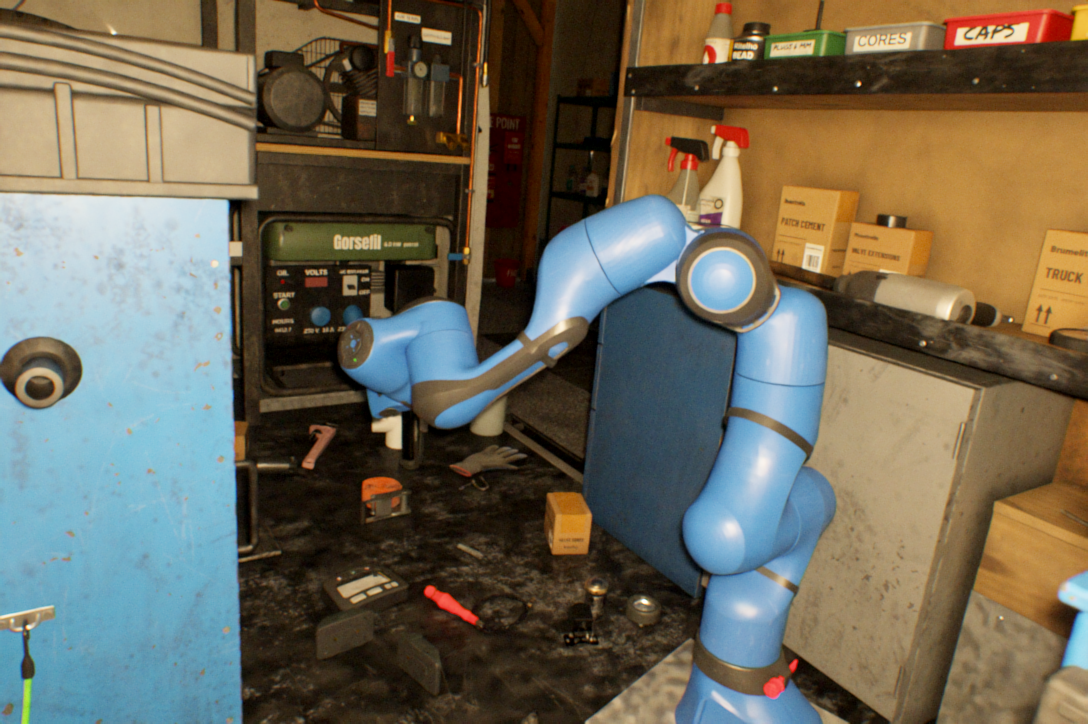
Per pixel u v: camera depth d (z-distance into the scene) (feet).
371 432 6.867
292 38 8.089
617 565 5.006
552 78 24.145
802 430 3.020
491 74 22.970
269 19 7.921
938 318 3.244
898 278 3.481
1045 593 3.278
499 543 5.153
